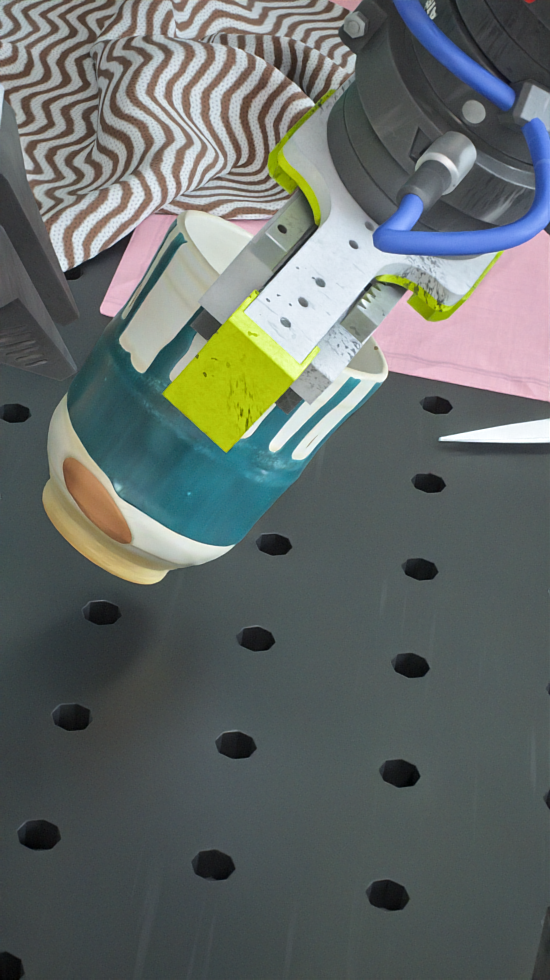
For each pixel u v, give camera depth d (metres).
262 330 0.519
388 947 0.613
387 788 0.664
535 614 0.740
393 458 0.803
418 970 0.608
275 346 0.519
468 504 0.786
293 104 0.943
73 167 0.943
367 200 0.560
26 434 0.788
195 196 0.925
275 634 0.716
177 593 0.726
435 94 0.537
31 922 0.605
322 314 0.534
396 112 0.540
